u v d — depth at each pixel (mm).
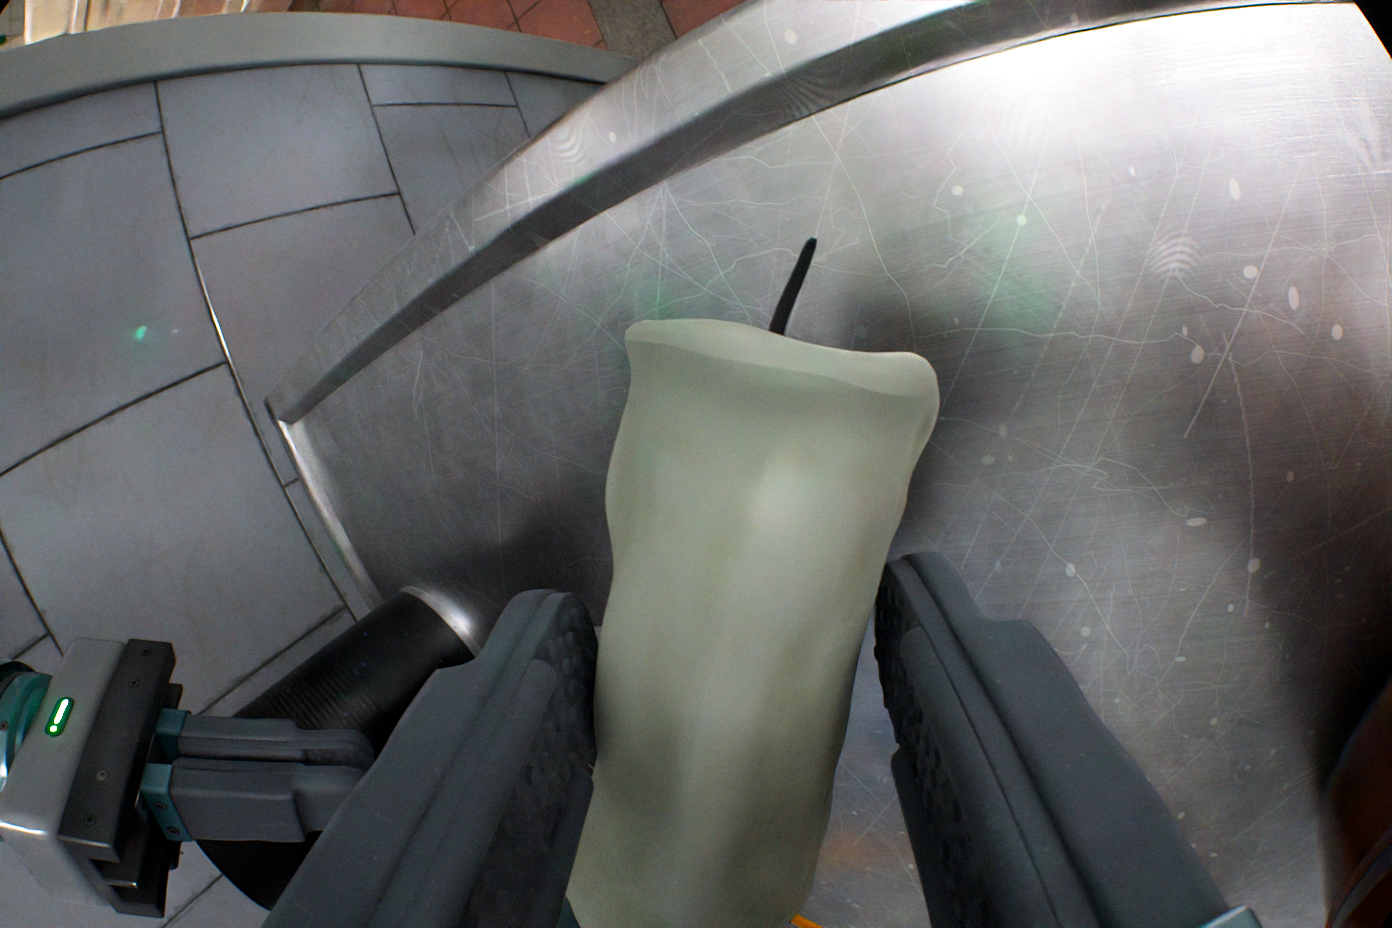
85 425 225
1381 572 66
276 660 320
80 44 164
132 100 222
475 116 501
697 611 67
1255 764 103
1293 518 81
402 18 406
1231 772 109
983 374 113
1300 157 52
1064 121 79
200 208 285
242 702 293
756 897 82
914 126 96
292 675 258
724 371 58
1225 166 64
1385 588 66
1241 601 95
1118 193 80
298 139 346
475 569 271
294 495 348
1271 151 56
